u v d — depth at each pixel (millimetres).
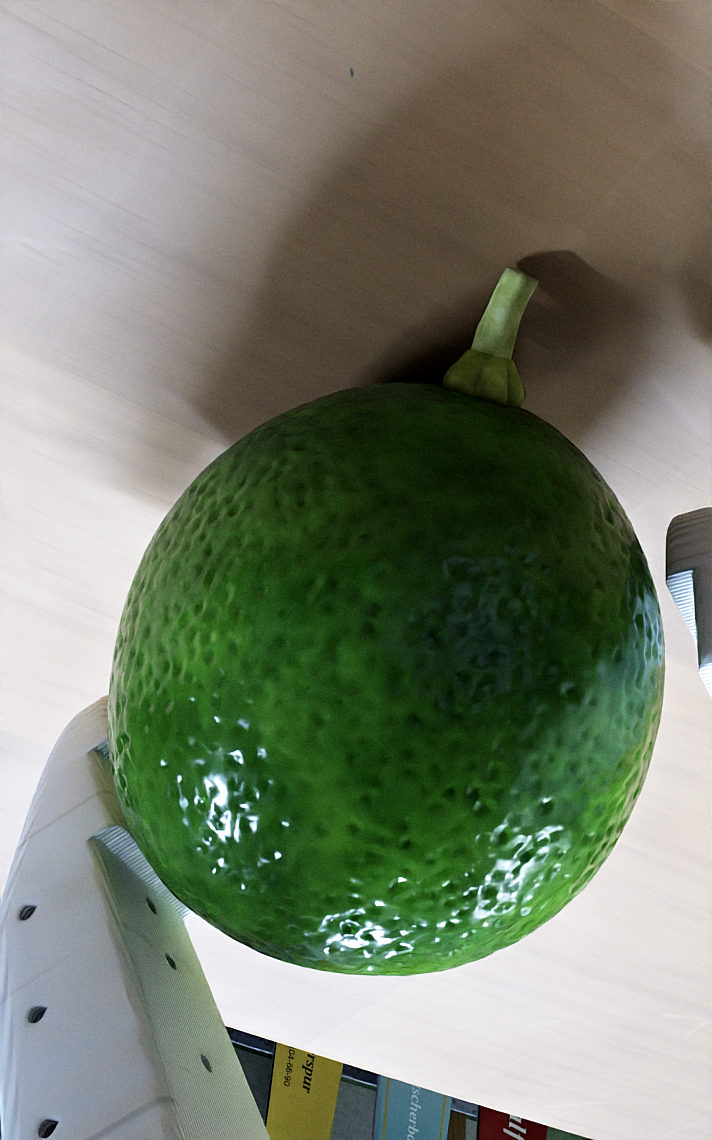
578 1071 235
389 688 108
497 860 113
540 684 110
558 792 113
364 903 113
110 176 120
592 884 194
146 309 130
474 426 118
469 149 117
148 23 110
